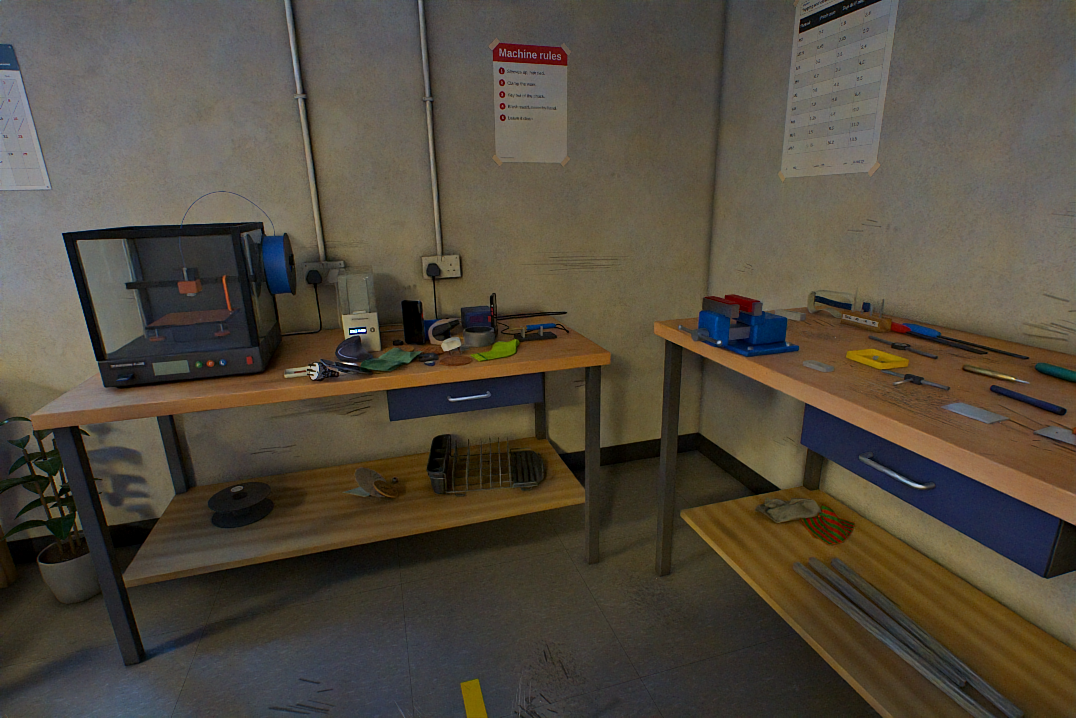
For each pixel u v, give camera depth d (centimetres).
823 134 186.2
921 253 157.6
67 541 193.8
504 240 226.6
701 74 231.2
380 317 220.8
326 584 191.9
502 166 218.3
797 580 154.5
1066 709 114.5
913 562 160.7
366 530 183.5
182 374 153.8
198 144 187.6
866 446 102.1
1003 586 145.7
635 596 182.2
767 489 233.9
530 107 215.1
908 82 155.9
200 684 153.1
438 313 227.0
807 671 152.1
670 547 188.7
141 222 189.0
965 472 81.9
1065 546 75.2
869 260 174.3
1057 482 71.9
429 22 197.3
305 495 206.5
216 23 180.0
